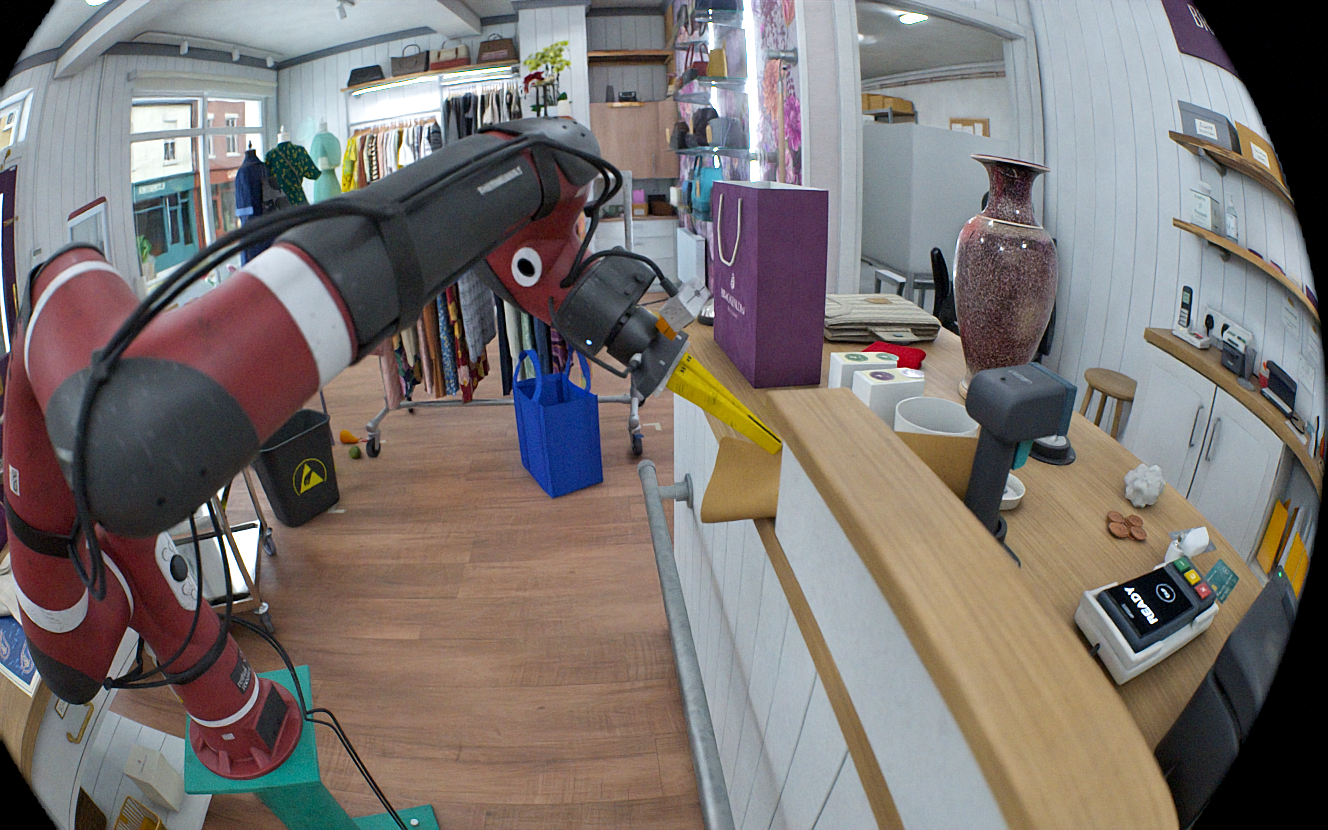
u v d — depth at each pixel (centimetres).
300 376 28.7
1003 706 19.3
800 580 49.6
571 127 46.7
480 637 168.0
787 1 196.0
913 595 26.8
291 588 184.9
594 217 54.2
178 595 53.9
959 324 82.0
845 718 38.3
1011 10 182.4
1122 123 150.2
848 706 37.9
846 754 41.7
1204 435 109.7
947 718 24.5
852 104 203.1
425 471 262.7
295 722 68.2
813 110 205.7
